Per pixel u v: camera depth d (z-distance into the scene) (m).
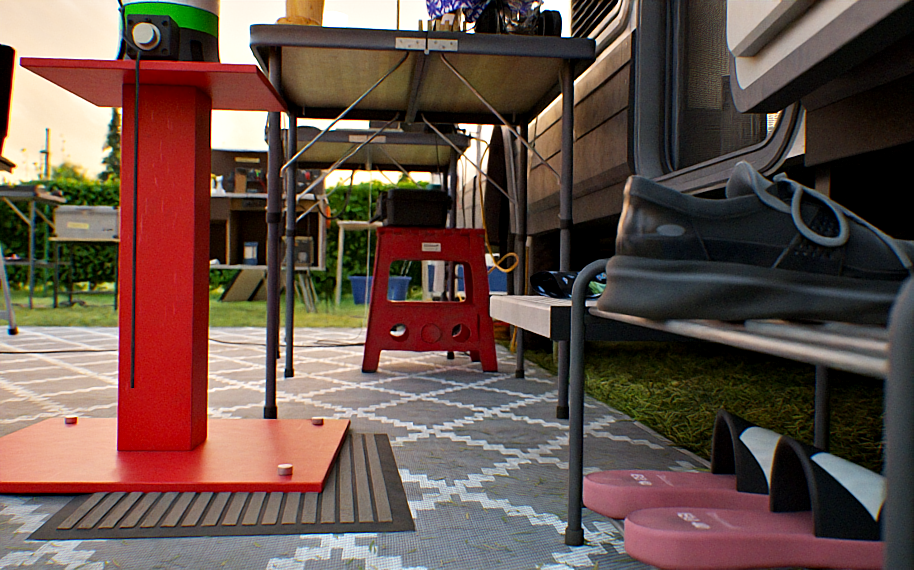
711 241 0.699
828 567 0.692
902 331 0.357
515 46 1.698
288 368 2.374
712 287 0.689
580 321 0.931
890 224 1.377
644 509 0.746
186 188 1.304
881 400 2.122
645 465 1.338
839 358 0.434
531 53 1.701
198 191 1.324
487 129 3.824
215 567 0.849
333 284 8.735
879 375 0.401
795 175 1.262
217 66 1.211
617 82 1.712
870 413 1.891
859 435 1.624
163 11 1.284
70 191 8.416
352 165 3.660
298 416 1.748
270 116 1.701
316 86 2.163
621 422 1.729
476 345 2.590
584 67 1.789
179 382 1.304
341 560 0.876
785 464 0.755
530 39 1.701
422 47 1.677
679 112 1.573
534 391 2.175
